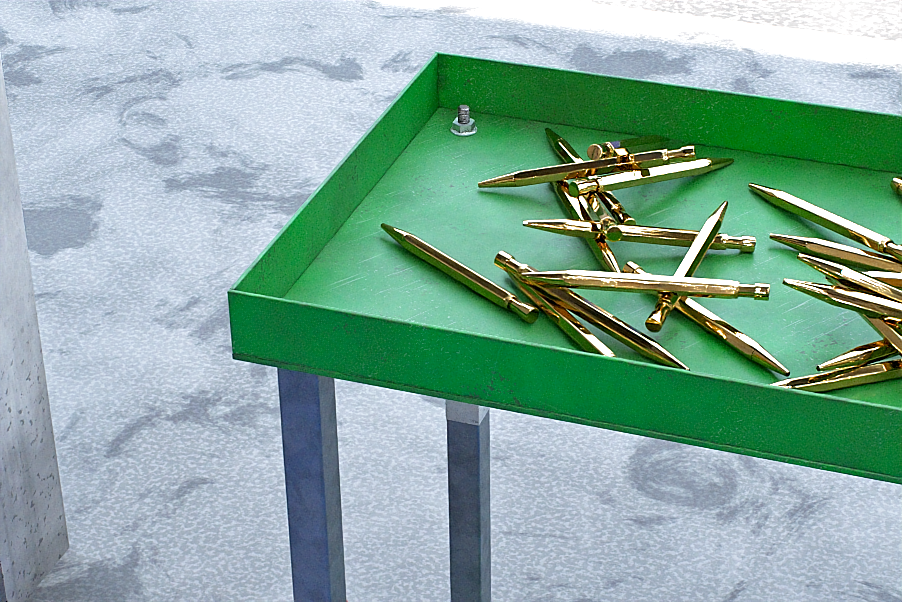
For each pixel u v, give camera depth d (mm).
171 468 2268
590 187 1259
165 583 2100
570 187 1257
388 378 1128
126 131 2962
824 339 1160
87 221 2740
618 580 2094
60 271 2631
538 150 1359
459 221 1280
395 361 1120
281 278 1199
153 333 2503
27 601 2079
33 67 3150
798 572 2100
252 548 2147
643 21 3261
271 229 2715
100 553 2143
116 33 3252
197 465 2272
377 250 1251
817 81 3068
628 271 1212
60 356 2463
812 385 1107
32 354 2012
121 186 2822
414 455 2282
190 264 2641
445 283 1217
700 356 1147
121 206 2774
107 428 2334
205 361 2449
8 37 3245
